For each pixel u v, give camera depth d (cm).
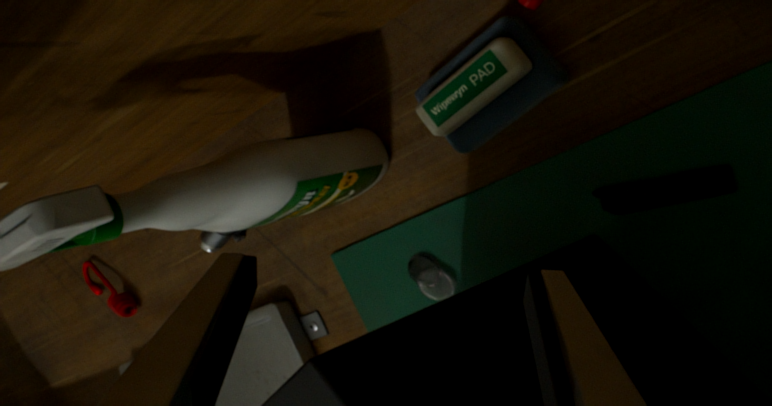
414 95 63.2
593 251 53.7
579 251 52.9
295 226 73.9
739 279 50.6
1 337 112.5
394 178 65.9
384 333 38.5
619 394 9.6
